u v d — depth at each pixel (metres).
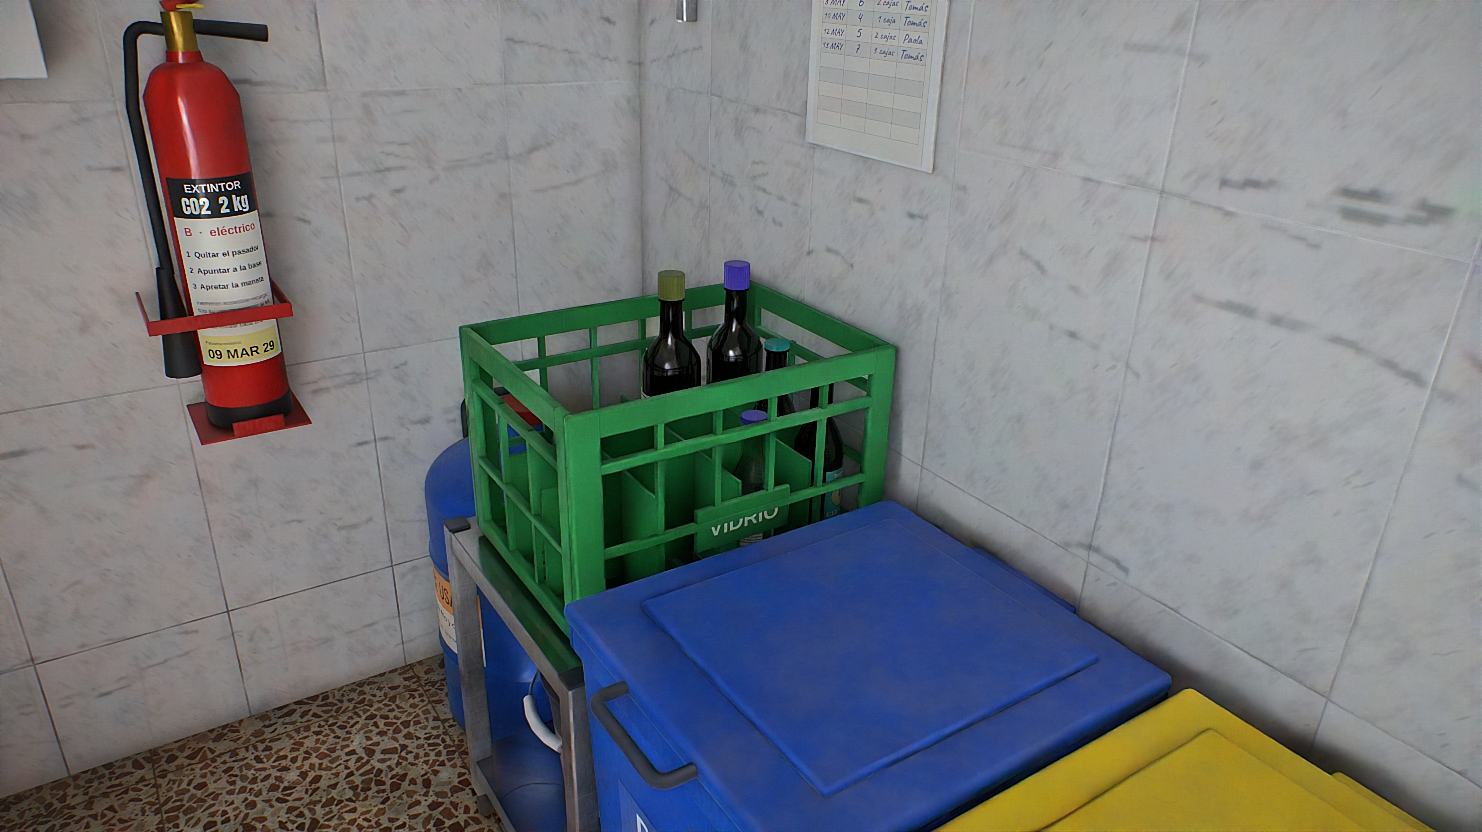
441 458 1.511
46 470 1.343
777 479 1.192
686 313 1.306
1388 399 0.758
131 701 1.517
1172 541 0.946
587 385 1.762
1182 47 0.837
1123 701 0.822
